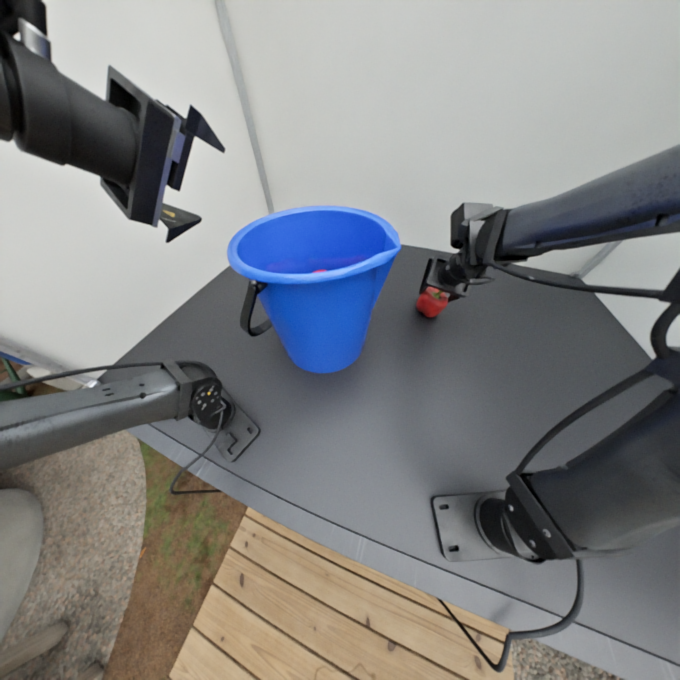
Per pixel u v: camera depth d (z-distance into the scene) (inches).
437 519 10.00
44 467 36.72
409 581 8.80
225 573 27.57
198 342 19.53
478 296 23.14
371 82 19.25
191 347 19.12
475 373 16.33
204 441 13.35
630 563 8.46
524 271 26.90
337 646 22.84
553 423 13.25
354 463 12.40
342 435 13.59
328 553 29.15
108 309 16.69
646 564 8.38
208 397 10.99
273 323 13.15
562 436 12.64
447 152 21.65
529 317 20.60
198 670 21.50
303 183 29.98
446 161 22.32
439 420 13.95
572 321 20.04
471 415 14.04
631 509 4.29
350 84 19.86
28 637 22.62
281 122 24.51
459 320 20.52
